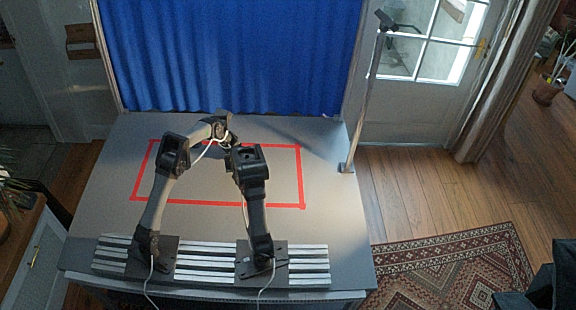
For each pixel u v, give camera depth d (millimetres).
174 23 1373
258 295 1008
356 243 1238
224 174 1437
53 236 1511
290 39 1455
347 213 1338
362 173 2454
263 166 915
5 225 1145
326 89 1667
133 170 1403
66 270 1014
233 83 1604
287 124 1706
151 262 984
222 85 1638
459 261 1934
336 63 1550
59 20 1750
